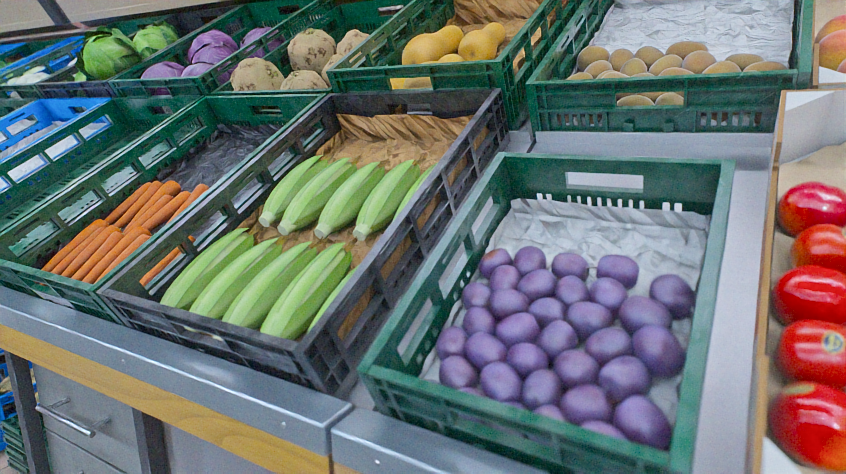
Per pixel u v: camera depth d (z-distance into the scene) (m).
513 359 0.569
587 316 0.580
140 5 2.110
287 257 0.796
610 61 1.048
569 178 0.873
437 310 0.641
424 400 0.502
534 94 0.927
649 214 0.702
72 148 1.467
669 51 0.999
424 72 1.013
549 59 0.978
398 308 0.580
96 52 1.560
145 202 1.150
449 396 0.477
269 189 1.005
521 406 0.527
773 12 1.090
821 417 0.425
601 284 0.610
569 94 0.897
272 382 0.639
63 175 1.446
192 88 1.380
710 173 0.638
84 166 1.470
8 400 1.514
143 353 0.722
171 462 0.883
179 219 0.875
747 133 0.806
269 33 1.512
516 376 0.554
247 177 0.960
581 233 0.743
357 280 0.635
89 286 0.783
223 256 0.856
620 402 0.500
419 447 0.514
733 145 0.825
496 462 0.492
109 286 0.770
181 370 0.674
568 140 0.950
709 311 0.475
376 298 0.686
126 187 1.184
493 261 0.692
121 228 1.121
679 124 0.854
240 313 0.728
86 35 1.611
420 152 1.045
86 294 0.796
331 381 0.628
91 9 2.271
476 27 1.503
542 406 0.516
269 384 0.634
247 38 1.559
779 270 0.614
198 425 0.680
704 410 0.526
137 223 1.077
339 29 1.716
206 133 1.339
